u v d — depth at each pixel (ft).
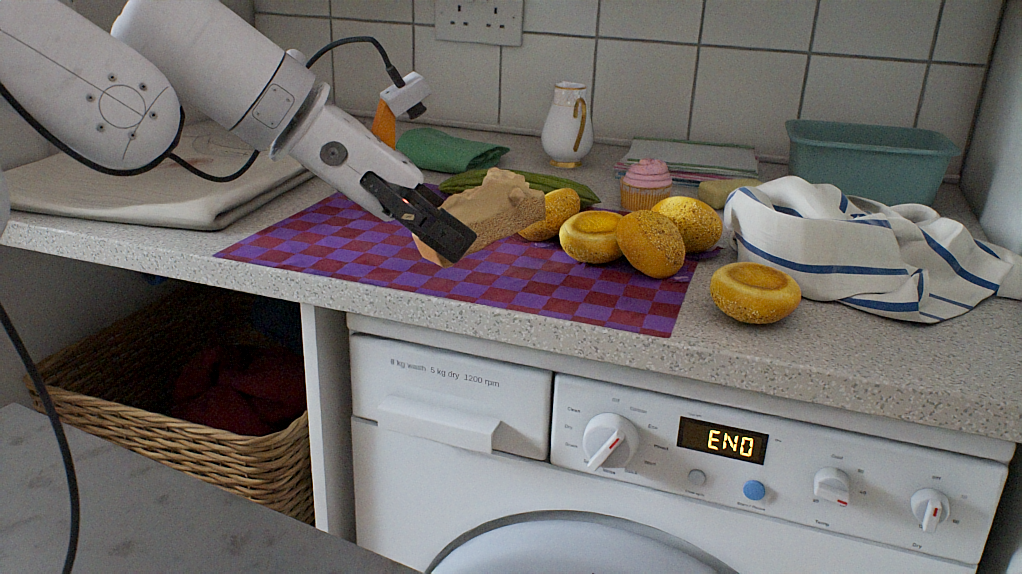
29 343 3.602
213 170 3.362
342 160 2.102
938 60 3.587
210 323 4.389
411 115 2.222
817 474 2.288
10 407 2.389
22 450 2.197
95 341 3.663
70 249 2.784
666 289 2.471
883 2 3.580
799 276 2.427
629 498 2.567
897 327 2.284
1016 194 2.799
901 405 2.001
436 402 2.675
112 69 1.693
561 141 3.660
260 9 4.631
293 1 4.544
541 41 4.152
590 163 3.850
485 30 4.201
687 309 2.348
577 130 3.650
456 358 2.592
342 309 2.480
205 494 2.053
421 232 2.174
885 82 3.688
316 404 2.786
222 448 3.013
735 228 2.670
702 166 3.464
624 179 3.196
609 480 2.574
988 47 3.506
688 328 2.232
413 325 2.611
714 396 2.336
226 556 1.854
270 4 4.599
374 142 2.093
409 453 2.809
